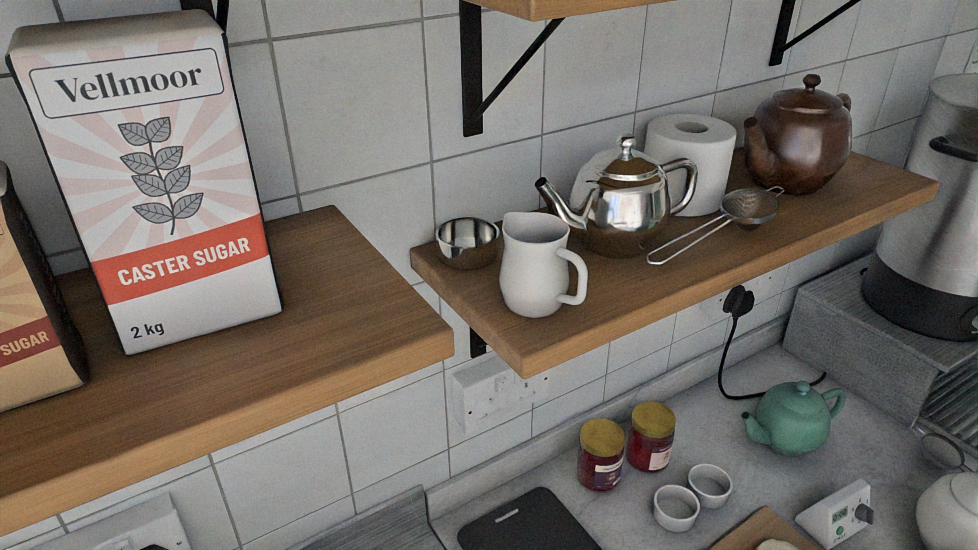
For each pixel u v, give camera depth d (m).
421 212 0.761
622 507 1.034
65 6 0.500
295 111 0.629
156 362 0.477
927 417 1.184
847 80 1.105
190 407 0.438
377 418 0.875
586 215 0.715
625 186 0.690
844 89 1.113
